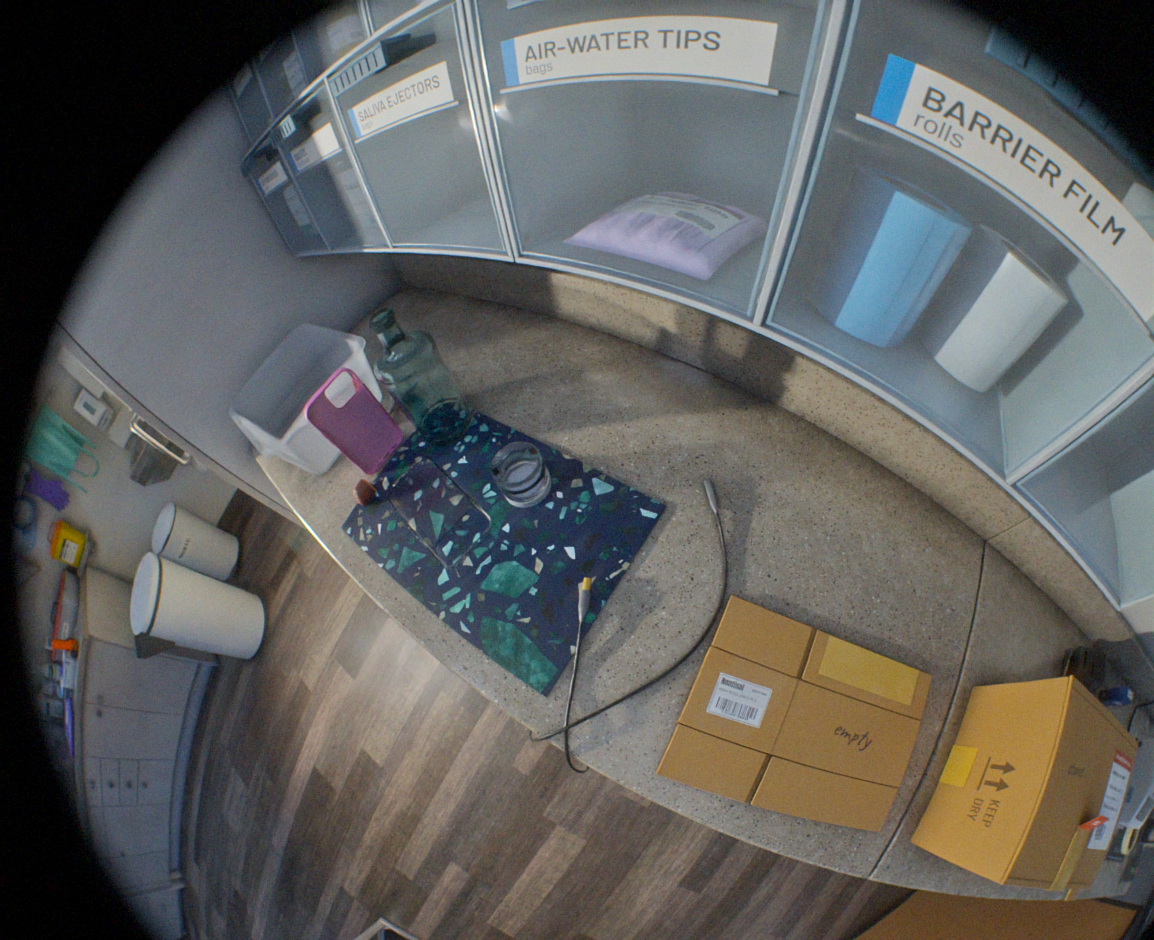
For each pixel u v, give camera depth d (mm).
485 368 473
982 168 50
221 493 1211
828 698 332
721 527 391
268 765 958
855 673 340
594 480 410
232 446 404
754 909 903
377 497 401
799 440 439
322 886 783
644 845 1005
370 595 363
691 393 458
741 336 389
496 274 464
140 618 484
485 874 931
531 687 339
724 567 380
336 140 116
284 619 1201
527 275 445
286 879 743
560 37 56
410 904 836
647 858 988
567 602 365
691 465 421
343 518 394
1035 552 343
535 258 226
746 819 298
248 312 306
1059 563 318
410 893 857
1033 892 200
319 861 834
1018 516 329
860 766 307
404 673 1171
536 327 503
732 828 295
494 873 936
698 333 418
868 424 392
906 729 317
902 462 404
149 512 745
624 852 994
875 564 387
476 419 439
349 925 725
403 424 441
